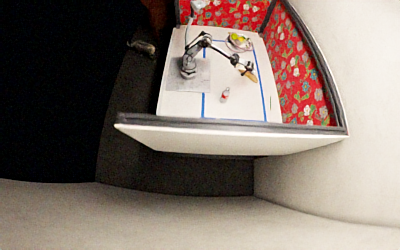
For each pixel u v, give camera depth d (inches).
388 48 5.73
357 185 12.80
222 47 49.04
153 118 16.52
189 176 60.95
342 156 18.14
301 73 30.26
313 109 26.30
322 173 22.95
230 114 40.27
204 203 45.44
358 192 12.05
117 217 23.68
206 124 16.73
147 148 64.71
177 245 16.60
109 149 63.95
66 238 10.09
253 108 41.03
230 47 49.18
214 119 16.57
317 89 24.81
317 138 16.66
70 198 25.61
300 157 31.74
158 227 22.66
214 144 22.63
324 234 12.25
